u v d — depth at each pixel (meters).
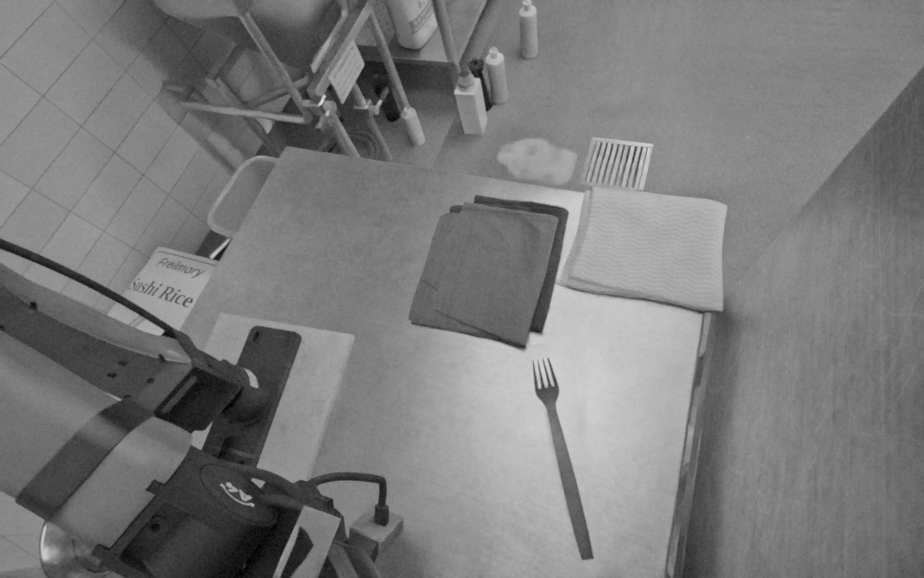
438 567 0.471
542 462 0.494
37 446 0.221
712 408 0.487
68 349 0.339
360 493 0.517
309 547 0.264
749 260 1.298
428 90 1.845
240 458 0.540
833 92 1.475
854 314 0.259
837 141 1.400
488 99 1.690
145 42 1.281
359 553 0.295
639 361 0.518
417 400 0.550
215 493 0.259
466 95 1.532
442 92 1.825
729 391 0.444
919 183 0.229
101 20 1.170
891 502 0.197
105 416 0.238
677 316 0.531
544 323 0.549
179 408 0.427
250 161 1.263
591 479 0.478
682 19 1.738
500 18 1.945
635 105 1.609
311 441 0.542
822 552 0.237
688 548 0.456
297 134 1.888
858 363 0.244
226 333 0.630
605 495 0.469
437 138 1.726
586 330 0.545
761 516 0.315
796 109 1.475
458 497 0.495
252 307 0.654
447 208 0.660
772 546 0.290
